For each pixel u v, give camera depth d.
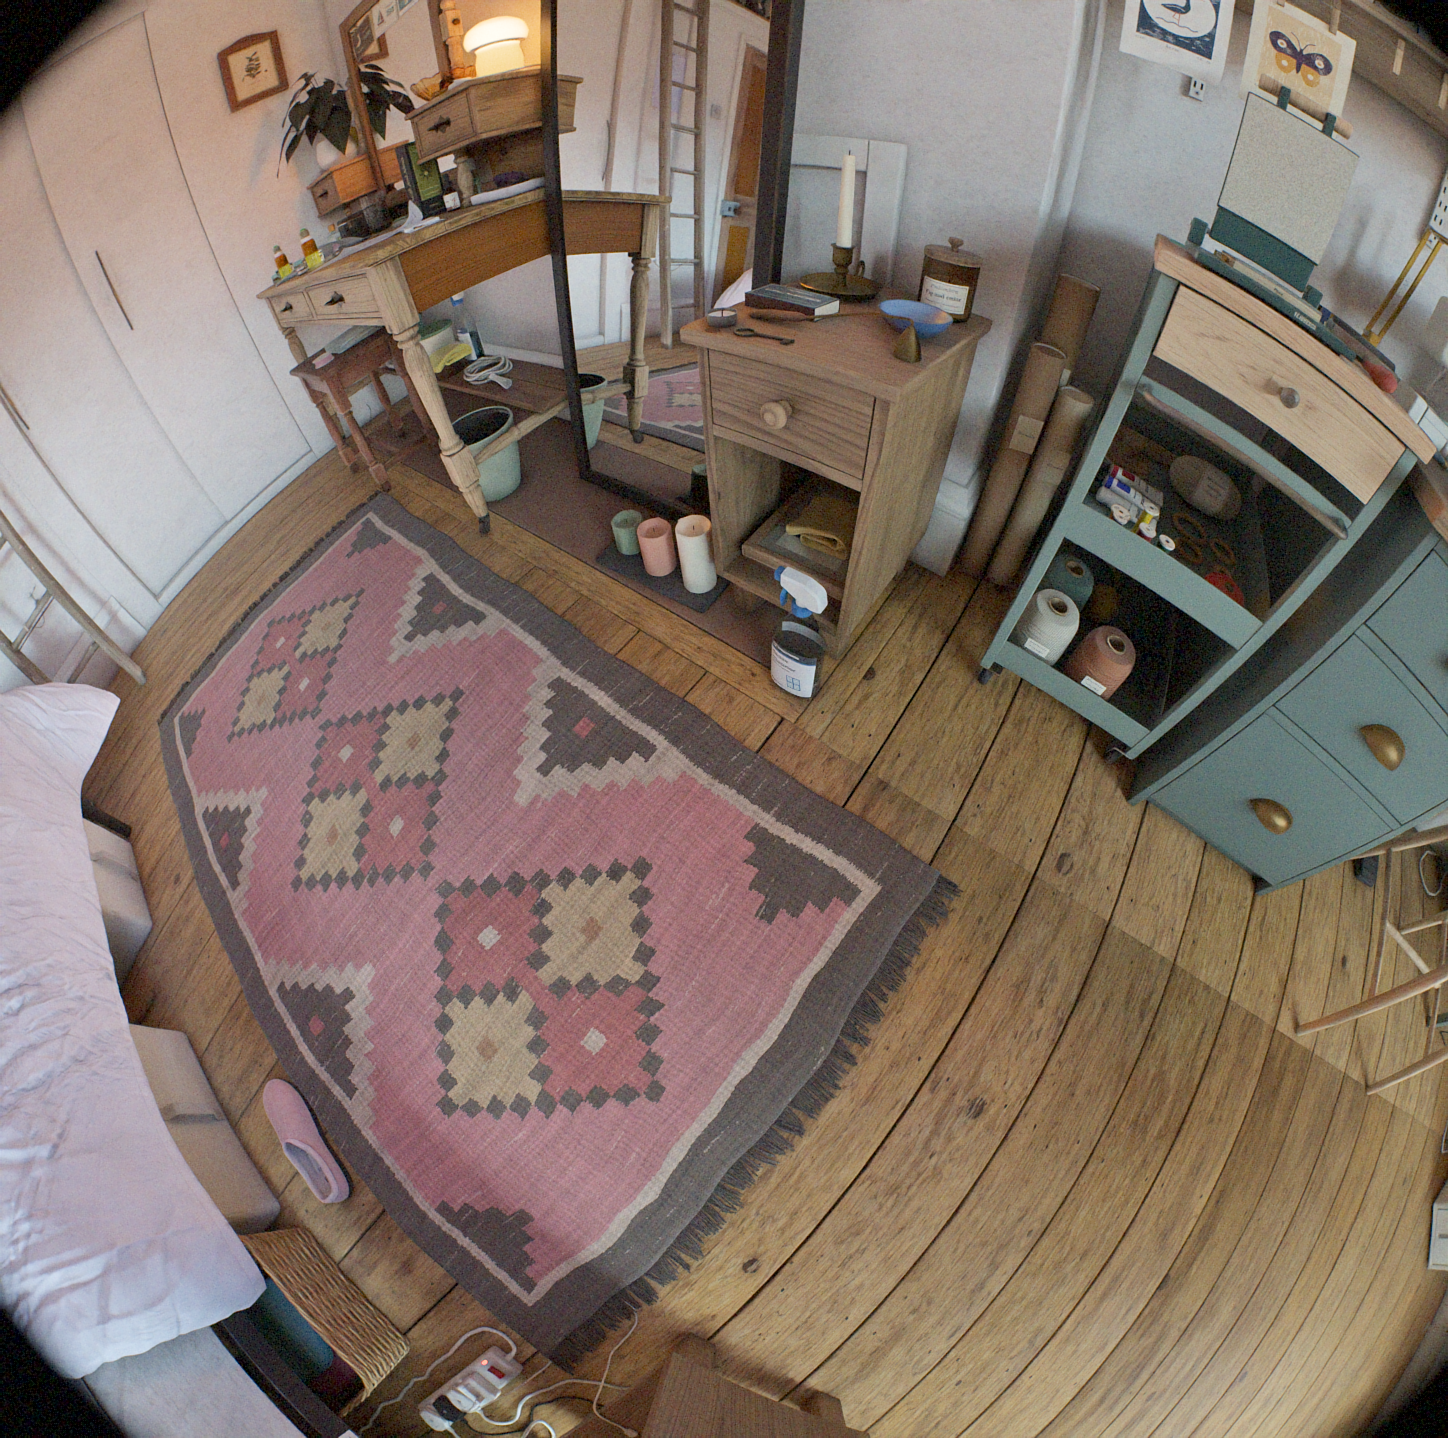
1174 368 0.673
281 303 0.895
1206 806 0.684
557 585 1.088
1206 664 0.721
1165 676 0.781
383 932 0.718
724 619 1.028
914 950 0.717
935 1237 0.497
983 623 1.020
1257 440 0.639
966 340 0.553
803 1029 0.664
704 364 0.598
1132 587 0.950
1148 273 0.572
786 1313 0.440
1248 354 0.286
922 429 0.638
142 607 1.087
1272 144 0.151
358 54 0.407
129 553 0.982
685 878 0.778
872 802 0.840
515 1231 0.491
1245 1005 0.602
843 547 0.867
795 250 0.707
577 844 0.803
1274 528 0.589
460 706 0.934
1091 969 0.683
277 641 1.045
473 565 1.125
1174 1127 0.521
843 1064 0.643
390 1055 0.616
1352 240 0.232
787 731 0.906
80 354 0.469
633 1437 0.243
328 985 0.662
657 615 1.037
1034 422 0.743
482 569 1.117
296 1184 0.464
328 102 0.508
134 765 0.868
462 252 0.688
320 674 0.984
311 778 0.856
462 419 1.150
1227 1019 0.597
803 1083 0.627
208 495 1.197
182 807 0.809
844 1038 0.662
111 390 0.648
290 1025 0.614
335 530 1.254
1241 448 0.359
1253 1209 0.383
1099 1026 0.634
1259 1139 0.460
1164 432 0.724
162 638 1.109
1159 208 0.461
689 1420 0.227
